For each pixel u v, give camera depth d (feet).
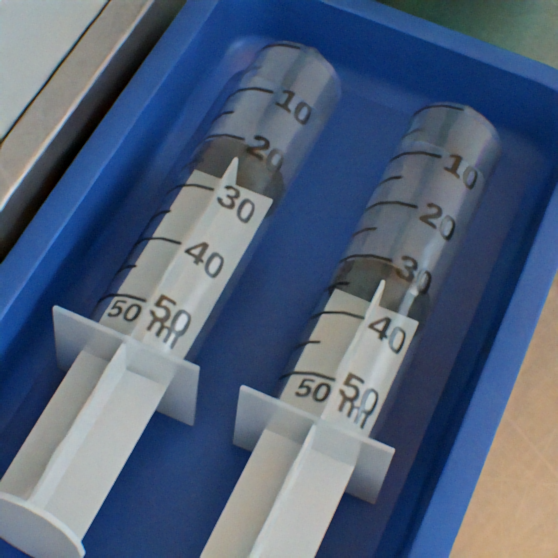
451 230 1.207
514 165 1.378
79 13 1.244
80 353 1.133
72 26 1.240
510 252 1.304
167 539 1.100
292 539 1.052
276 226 1.302
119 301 1.116
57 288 1.207
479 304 1.269
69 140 1.229
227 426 1.168
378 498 1.140
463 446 1.076
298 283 1.264
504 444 1.194
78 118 1.229
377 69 1.405
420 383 1.212
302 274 1.271
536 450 1.193
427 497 1.094
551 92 1.331
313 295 1.258
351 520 1.126
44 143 1.180
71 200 1.185
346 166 1.355
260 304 1.246
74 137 1.239
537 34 1.512
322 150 1.364
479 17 1.519
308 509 1.068
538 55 1.491
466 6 1.527
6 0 1.081
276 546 1.047
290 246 1.289
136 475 1.132
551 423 1.211
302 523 1.061
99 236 1.257
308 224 1.307
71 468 1.070
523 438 1.199
